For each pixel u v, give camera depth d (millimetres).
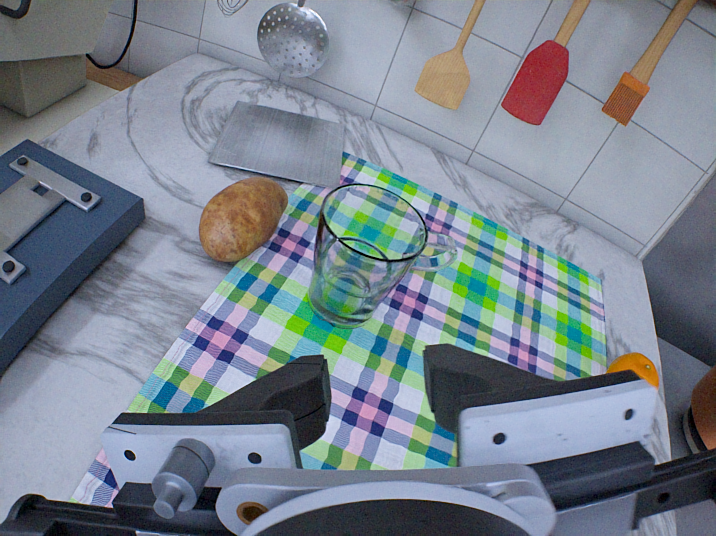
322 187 486
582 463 81
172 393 289
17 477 213
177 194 416
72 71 530
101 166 409
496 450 84
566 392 87
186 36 621
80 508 83
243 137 498
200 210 411
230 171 461
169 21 610
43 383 258
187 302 343
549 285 497
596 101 511
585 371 424
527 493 62
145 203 395
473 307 435
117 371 286
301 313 369
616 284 550
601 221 615
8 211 288
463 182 587
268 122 533
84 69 552
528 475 67
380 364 359
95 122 451
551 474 80
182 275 357
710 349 681
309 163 499
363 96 612
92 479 231
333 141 544
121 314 315
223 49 622
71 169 345
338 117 603
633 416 83
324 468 289
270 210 380
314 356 157
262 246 404
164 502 67
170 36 628
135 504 79
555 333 447
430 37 530
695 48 419
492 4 478
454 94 520
